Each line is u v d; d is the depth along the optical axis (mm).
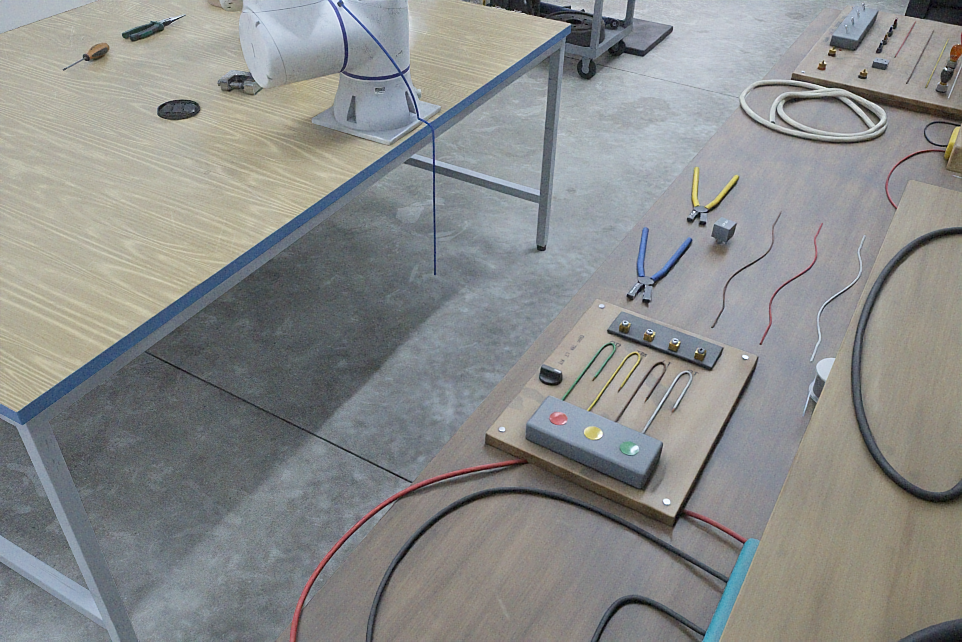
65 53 2250
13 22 2372
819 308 1260
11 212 1626
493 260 2936
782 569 327
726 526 941
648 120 3841
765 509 961
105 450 2210
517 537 923
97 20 2448
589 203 3253
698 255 1363
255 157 1822
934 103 1793
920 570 328
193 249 1542
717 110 3942
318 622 838
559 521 941
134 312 1395
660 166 3500
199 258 1520
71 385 1283
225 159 1812
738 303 1265
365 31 1772
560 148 3605
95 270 1484
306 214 1666
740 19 4931
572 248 3006
